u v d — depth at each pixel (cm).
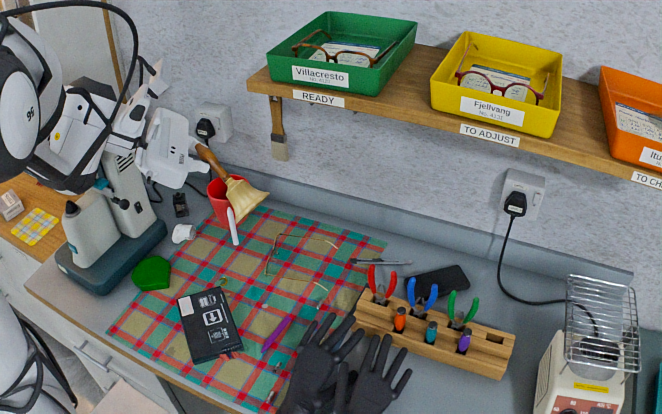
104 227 104.3
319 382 80.1
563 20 71.9
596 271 97.8
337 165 113.9
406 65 78.5
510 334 86.2
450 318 87.2
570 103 69.5
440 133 97.2
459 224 108.9
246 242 115.3
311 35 79.4
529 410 78.9
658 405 78.5
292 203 125.7
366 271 107.8
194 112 122.8
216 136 118.4
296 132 113.0
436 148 99.8
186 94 120.1
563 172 89.7
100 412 76.0
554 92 70.5
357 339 85.9
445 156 100.1
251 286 104.6
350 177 114.5
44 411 38.0
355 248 113.4
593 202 90.3
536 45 77.1
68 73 104.7
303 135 112.6
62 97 50.3
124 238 109.3
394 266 108.9
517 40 78.2
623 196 86.1
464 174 100.7
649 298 96.7
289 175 122.4
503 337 86.0
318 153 114.1
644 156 54.6
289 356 90.7
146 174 72.8
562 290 101.2
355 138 107.1
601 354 71.7
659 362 91.0
